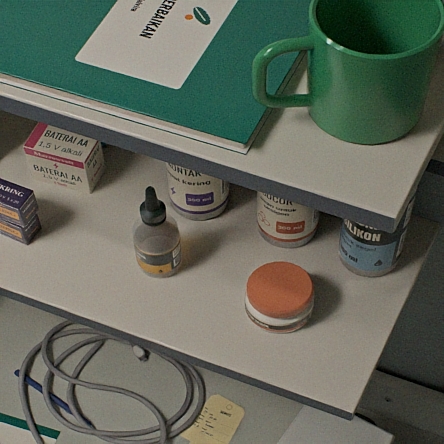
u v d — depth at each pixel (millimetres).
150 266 1059
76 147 1101
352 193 722
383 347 1034
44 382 1514
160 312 1059
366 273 1069
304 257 1092
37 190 1144
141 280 1080
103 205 1132
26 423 1494
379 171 732
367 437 1314
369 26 746
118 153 1171
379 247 1025
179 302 1065
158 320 1053
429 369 1389
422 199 1093
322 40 675
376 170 733
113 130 758
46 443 1477
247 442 1475
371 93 693
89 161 1104
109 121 760
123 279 1080
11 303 1604
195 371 1528
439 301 1242
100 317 1056
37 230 1109
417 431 1481
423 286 1229
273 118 760
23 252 1100
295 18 796
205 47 780
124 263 1091
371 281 1075
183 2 807
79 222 1120
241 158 740
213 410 1501
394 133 737
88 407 1508
